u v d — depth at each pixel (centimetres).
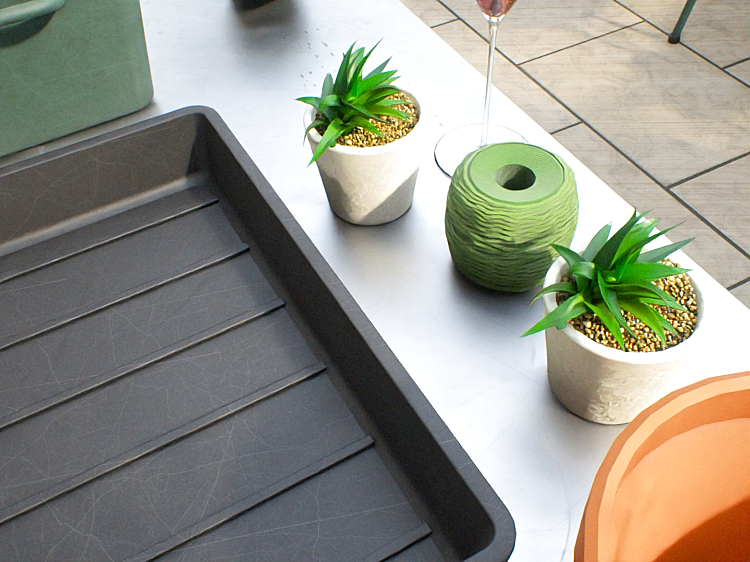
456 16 238.9
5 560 37.3
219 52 67.9
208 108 53.3
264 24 70.8
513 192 43.9
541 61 219.6
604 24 231.4
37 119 57.8
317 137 47.4
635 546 29.1
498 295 47.6
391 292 48.1
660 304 35.9
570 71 215.6
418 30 69.0
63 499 39.3
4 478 40.2
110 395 43.4
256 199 48.1
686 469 28.3
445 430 35.4
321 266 42.7
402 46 67.3
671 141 193.0
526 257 44.3
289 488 39.0
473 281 47.7
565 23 232.8
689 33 225.9
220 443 41.0
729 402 26.9
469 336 45.5
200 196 54.6
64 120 59.0
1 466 40.7
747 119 197.5
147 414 42.5
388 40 68.1
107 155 51.9
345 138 48.3
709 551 32.1
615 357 35.5
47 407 42.8
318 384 43.3
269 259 49.2
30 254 51.3
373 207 50.6
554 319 36.6
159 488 39.4
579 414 41.2
